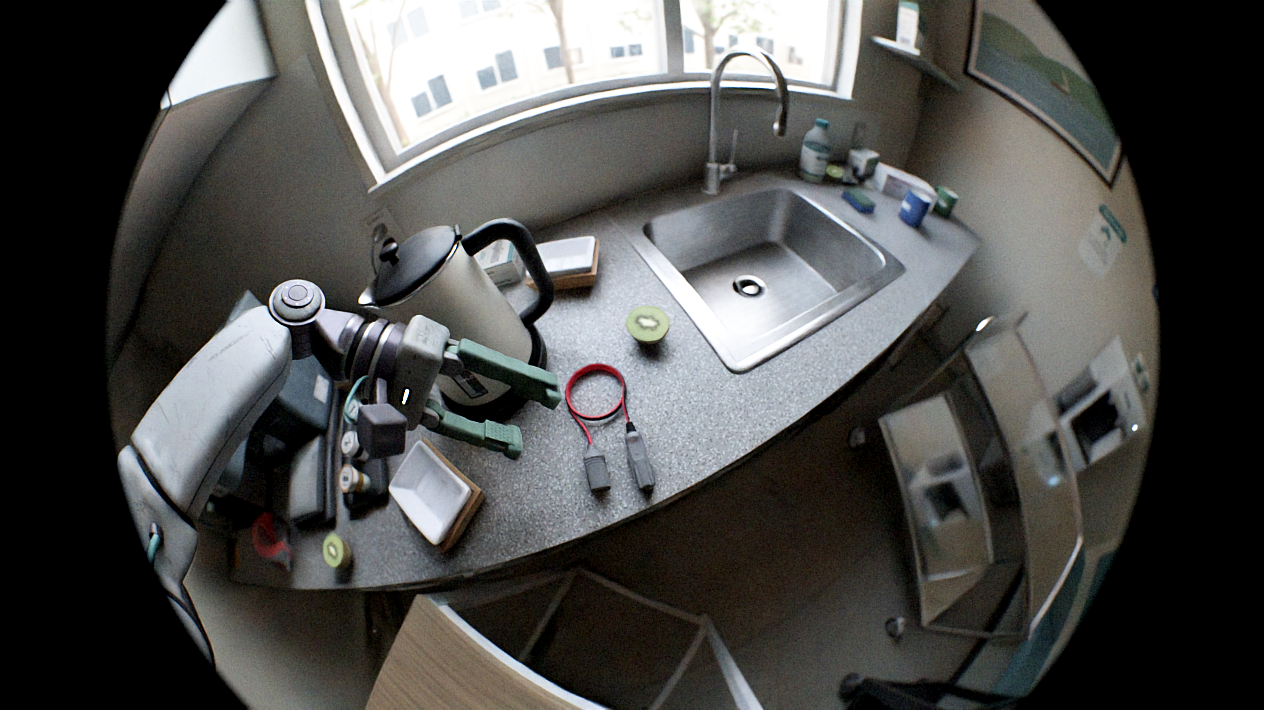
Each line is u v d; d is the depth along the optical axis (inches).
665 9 14.77
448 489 11.64
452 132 17.16
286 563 7.02
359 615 20.68
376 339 6.15
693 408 14.08
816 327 15.80
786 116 13.82
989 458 28.82
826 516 36.86
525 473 12.89
